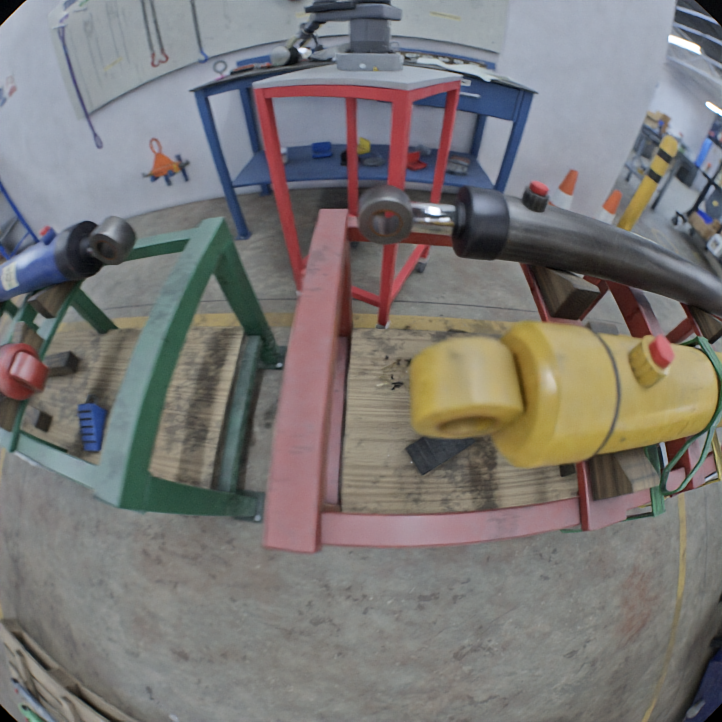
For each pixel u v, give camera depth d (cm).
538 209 33.8
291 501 29.4
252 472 86.8
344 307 75.1
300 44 60.9
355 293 94.8
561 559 69.7
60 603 49.6
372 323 114.0
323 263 46.4
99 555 66.3
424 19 68.0
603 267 36.8
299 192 164.9
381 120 125.8
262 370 104.4
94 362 81.6
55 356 75.0
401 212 37.1
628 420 18.7
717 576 41.3
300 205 156.7
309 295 43.1
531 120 110.0
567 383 18.3
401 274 99.0
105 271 139.2
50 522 67.7
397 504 63.2
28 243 159.2
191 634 58.0
